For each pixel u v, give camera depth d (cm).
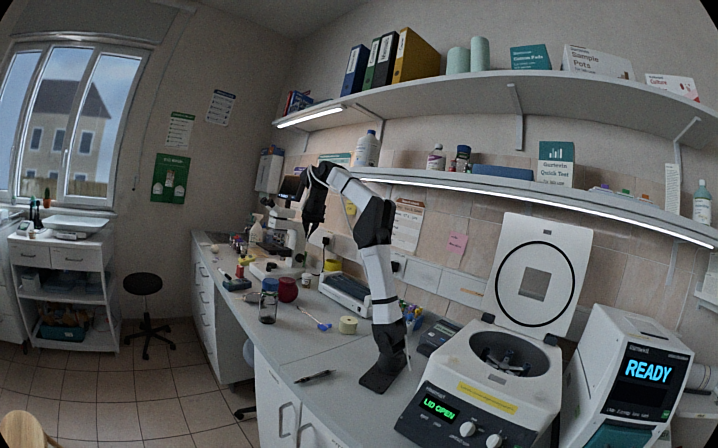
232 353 114.6
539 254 50.2
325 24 160.5
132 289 106.7
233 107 170.5
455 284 79.0
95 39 60.2
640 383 12.3
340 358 59.2
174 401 88.2
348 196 64.6
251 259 118.7
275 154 172.7
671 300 23.2
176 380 105.2
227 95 163.4
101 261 85.8
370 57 87.2
